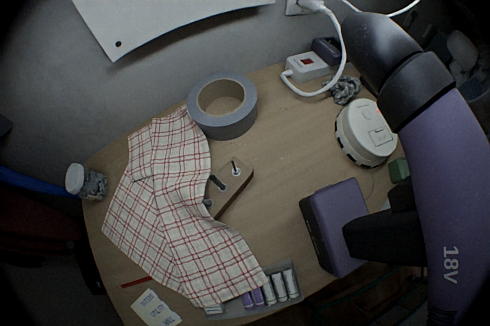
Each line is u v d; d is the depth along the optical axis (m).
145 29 0.139
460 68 0.141
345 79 0.306
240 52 0.279
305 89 0.315
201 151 0.263
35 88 0.093
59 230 0.253
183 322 0.175
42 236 0.178
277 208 0.241
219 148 0.278
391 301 0.684
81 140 0.238
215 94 0.301
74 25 0.084
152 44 0.186
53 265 0.336
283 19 0.239
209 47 0.241
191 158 0.262
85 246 0.590
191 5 0.141
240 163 0.234
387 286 0.757
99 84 0.183
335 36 0.318
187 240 0.220
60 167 0.239
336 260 0.150
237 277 0.193
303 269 0.206
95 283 0.462
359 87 0.279
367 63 0.065
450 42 0.126
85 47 0.121
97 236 0.227
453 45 0.120
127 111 0.263
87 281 0.458
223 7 0.160
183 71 0.260
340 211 0.169
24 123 0.104
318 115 0.293
